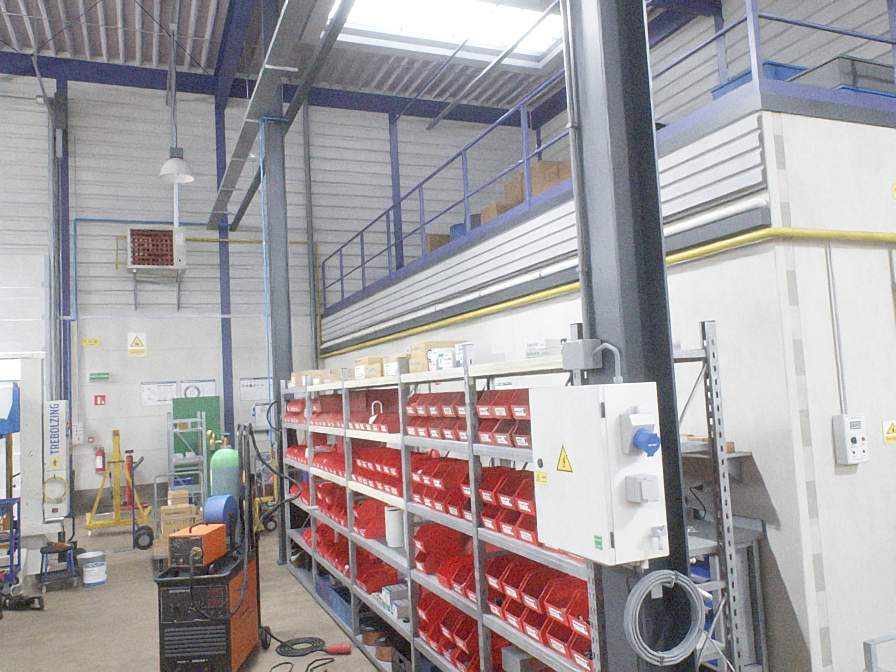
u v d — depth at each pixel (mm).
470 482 3365
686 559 2306
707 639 2631
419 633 4113
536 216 6527
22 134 12722
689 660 2302
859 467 4238
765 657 4186
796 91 4411
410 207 15442
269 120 8545
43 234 12714
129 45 12989
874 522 4244
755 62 4285
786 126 4269
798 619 4033
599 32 2367
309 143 14710
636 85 2490
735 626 2696
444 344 4053
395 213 15293
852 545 4158
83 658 5349
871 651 2450
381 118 15413
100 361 12843
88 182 13074
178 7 11651
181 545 4619
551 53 14181
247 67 14013
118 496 10556
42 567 7563
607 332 2355
